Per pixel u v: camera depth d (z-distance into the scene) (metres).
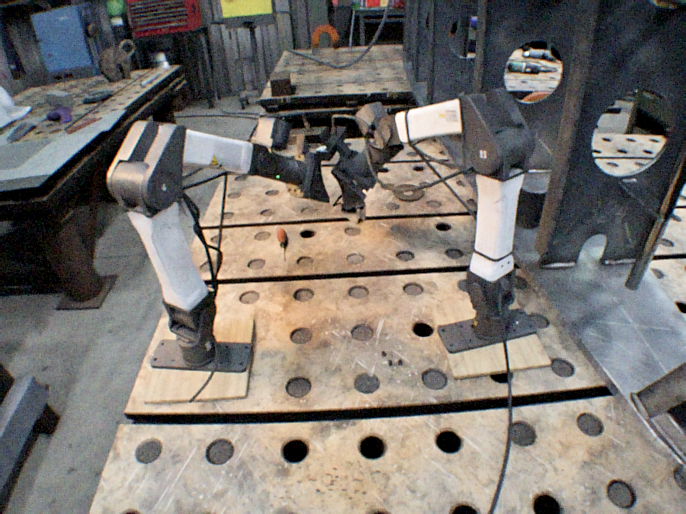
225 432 0.686
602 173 0.812
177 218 0.627
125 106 2.376
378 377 0.768
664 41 0.643
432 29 1.658
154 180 0.545
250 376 0.780
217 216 1.256
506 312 0.775
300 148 0.907
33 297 2.208
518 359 0.768
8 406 1.340
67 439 1.502
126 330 1.985
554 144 1.303
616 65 0.675
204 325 0.728
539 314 0.878
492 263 0.710
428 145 1.628
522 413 0.690
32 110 2.612
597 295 0.876
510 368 0.753
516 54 3.130
